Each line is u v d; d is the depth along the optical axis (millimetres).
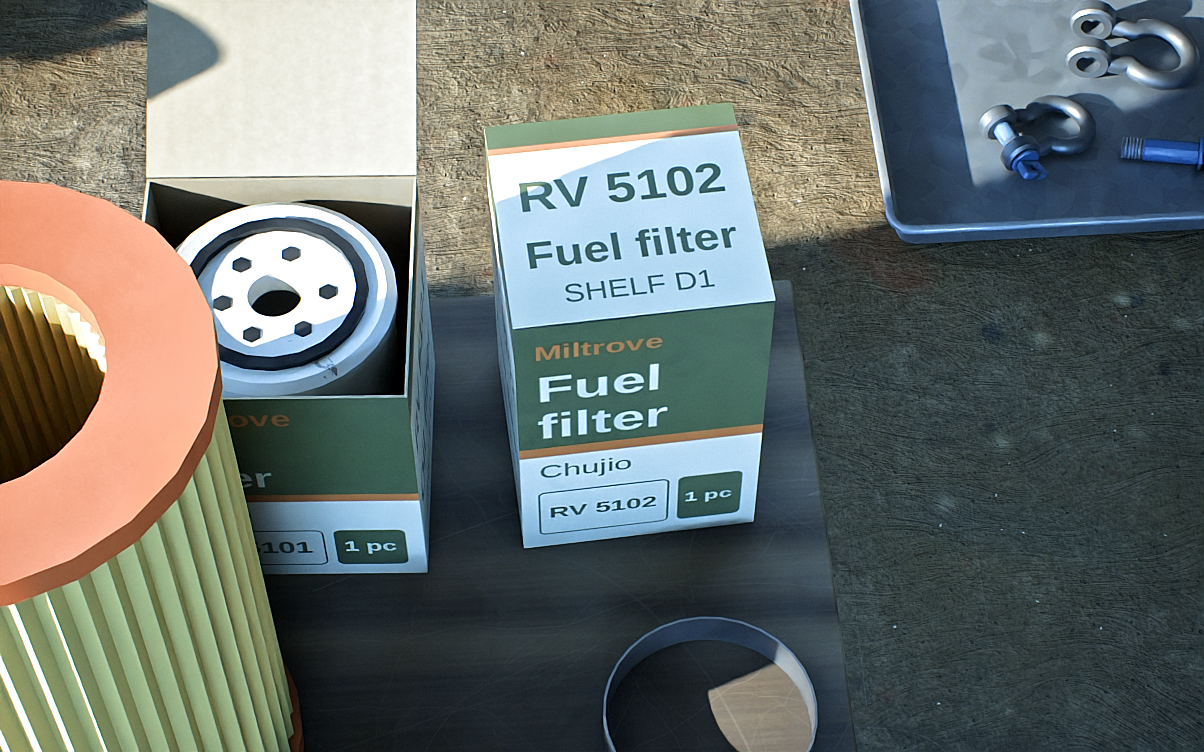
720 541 1035
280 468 958
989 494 2085
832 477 2096
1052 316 2196
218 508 790
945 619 2014
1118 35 2372
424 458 1012
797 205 2272
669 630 994
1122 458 2106
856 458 2107
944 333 2185
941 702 1969
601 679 996
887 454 2109
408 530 998
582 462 984
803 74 2368
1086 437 2119
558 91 2356
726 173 944
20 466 878
